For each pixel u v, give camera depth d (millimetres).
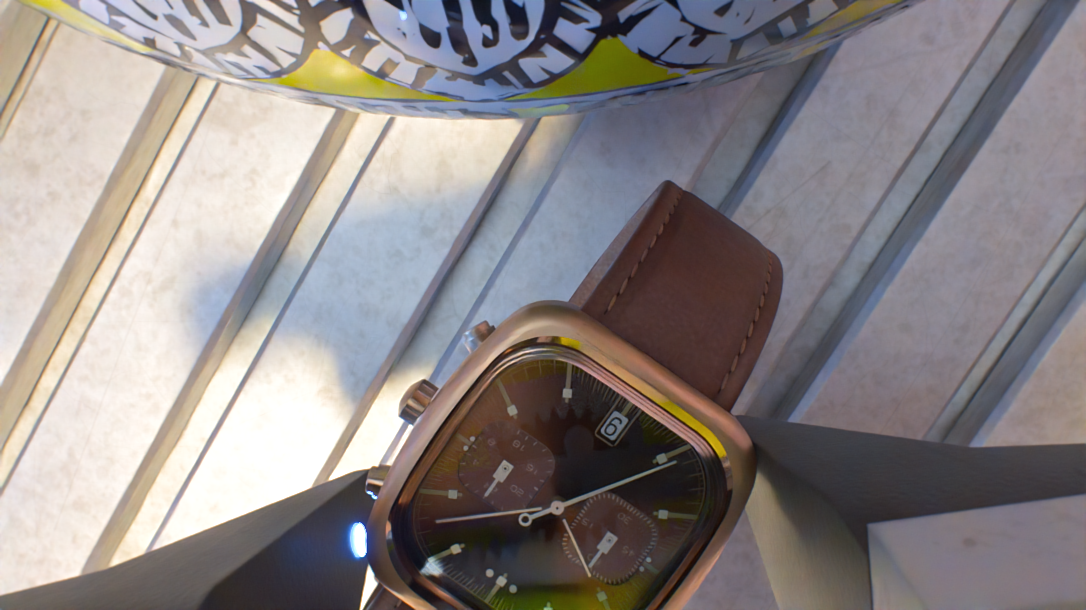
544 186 168
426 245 169
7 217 172
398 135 167
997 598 51
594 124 165
